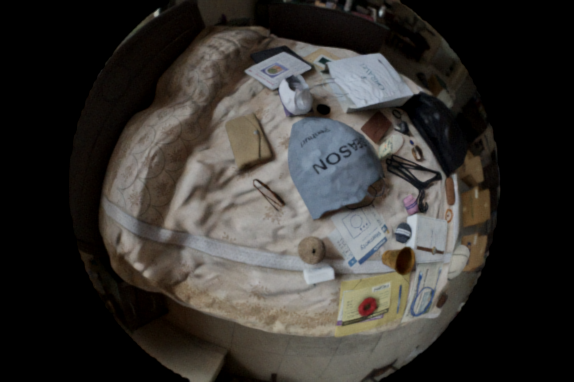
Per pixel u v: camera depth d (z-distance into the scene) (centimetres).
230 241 48.8
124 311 27.4
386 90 53.9
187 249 46.1
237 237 49.2
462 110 164.8
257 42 74.8
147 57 44.9
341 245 48.8
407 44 154.3
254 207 52.2
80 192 24.4
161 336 48.2
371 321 38.7
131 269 38.2
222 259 46.4
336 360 65.9
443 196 54.2
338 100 65.8
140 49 35.4
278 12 81.5
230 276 45.2
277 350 71.4
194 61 57.0
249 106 64.5
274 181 54.9
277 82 64.8
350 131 47.8
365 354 65.2
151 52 45.4
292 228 50.5
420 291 39.9
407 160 56.4
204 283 43.7
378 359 59.5
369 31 78.4
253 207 52.2
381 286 42.8
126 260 35.8
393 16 112.4
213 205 50.0
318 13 76.6
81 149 22.0
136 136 42.2
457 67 110.8
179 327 71.3
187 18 51.3
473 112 120.5
